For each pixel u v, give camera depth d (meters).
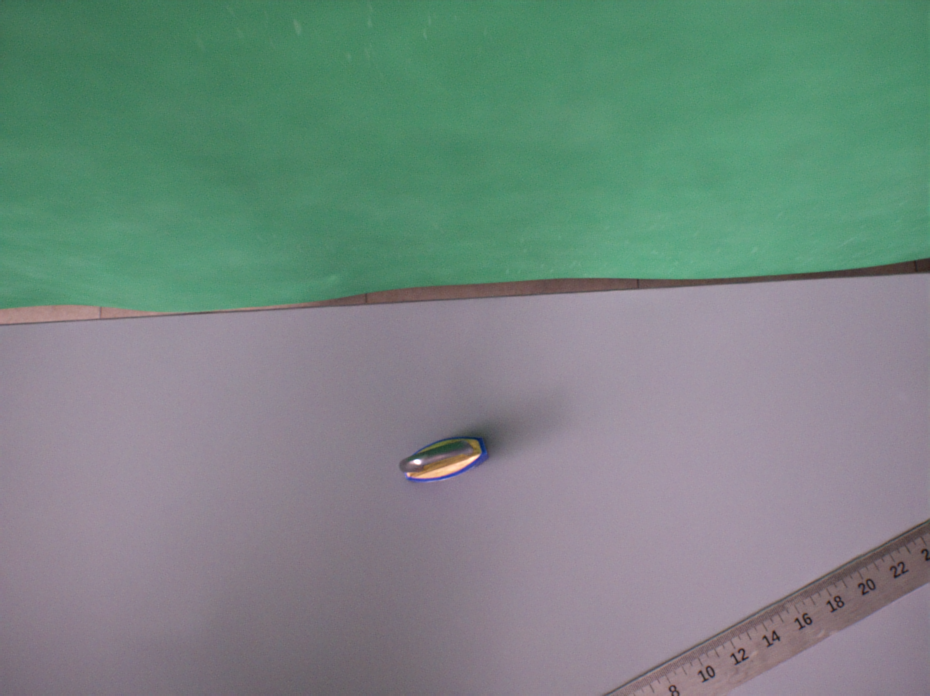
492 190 0.303
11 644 0.427
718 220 0.343
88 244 0.323
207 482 0.438
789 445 0.429
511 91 0.225
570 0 0.183
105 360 0.453
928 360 0.434
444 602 0.421
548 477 0.431
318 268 0.391
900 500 0.421
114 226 0.305
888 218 0.351
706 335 0.441
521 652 0.415
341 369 0.447
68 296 0.433
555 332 0.445
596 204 0.326
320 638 0.421
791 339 0.439
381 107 0.232
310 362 0.448
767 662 0.408
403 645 0.418
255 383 0.447
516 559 0.424
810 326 0.440
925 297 0.440
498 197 0.312
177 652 0.423
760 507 0.423
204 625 0.424
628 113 0.242
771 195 0.312
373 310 0.452
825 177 0.294
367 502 0.433
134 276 0.374
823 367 0.435
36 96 0.205
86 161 0.246
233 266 0.371
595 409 0.437
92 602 0.429
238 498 0.436
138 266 0.358
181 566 0.431
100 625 0.427
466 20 0.188
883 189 0.311
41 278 0.387
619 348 0.442
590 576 0.421
